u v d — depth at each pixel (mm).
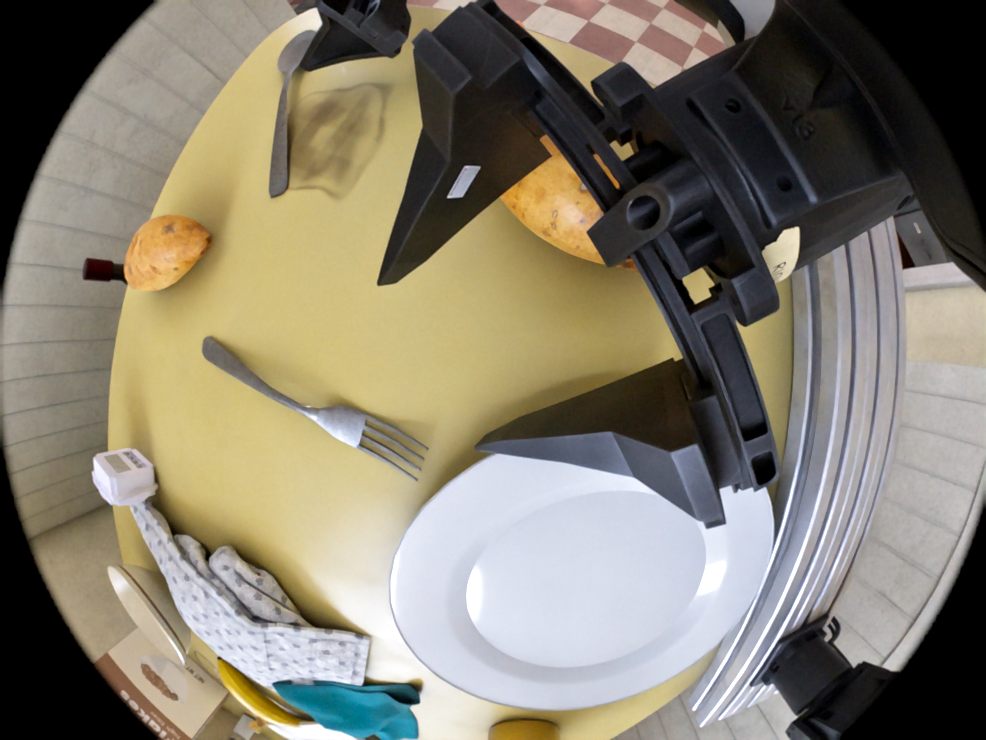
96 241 237
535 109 67
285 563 180
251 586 161
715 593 156
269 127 155
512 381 163
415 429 167
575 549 163
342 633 175
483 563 166
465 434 166
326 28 94
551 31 811
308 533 176
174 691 137
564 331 160
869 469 118
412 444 168
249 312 166
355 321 164
